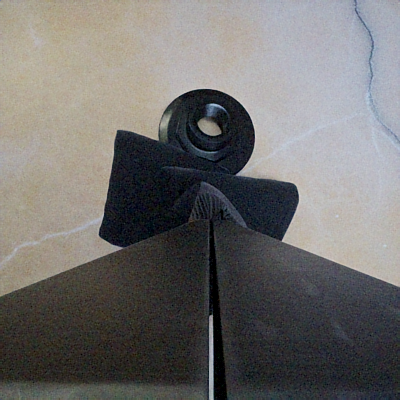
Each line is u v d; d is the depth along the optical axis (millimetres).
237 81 223
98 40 215
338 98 230
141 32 220
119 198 198
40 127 202
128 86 213
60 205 197
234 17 230
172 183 183
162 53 219
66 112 205
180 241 62
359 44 239
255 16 232
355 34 240
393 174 227
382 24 244
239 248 55
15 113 202
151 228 194
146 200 195
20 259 189
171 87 216
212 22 227
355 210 219
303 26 236
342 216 217
